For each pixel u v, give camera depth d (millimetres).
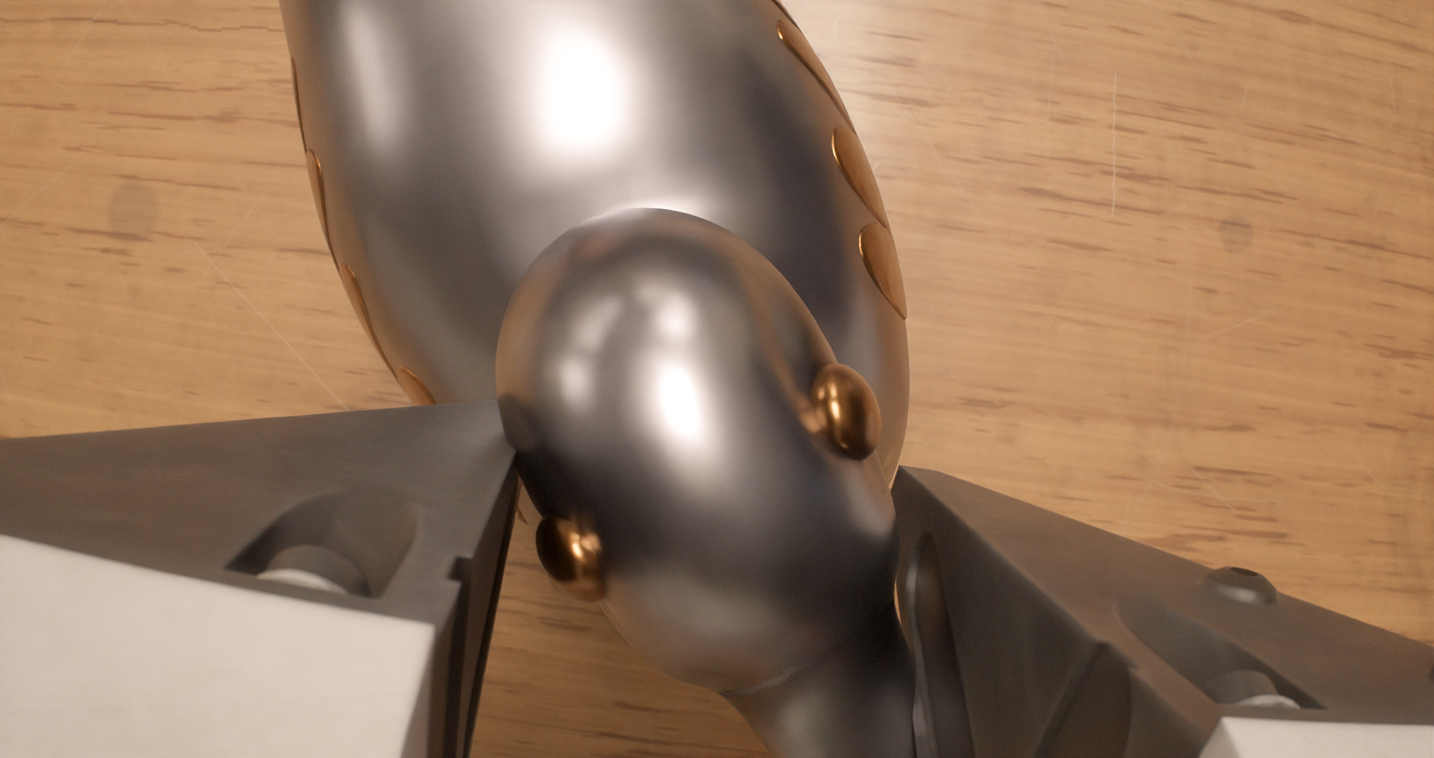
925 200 197
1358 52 195
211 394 199
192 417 199
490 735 200
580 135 126
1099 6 196
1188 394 198
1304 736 50
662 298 84
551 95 126
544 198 126
